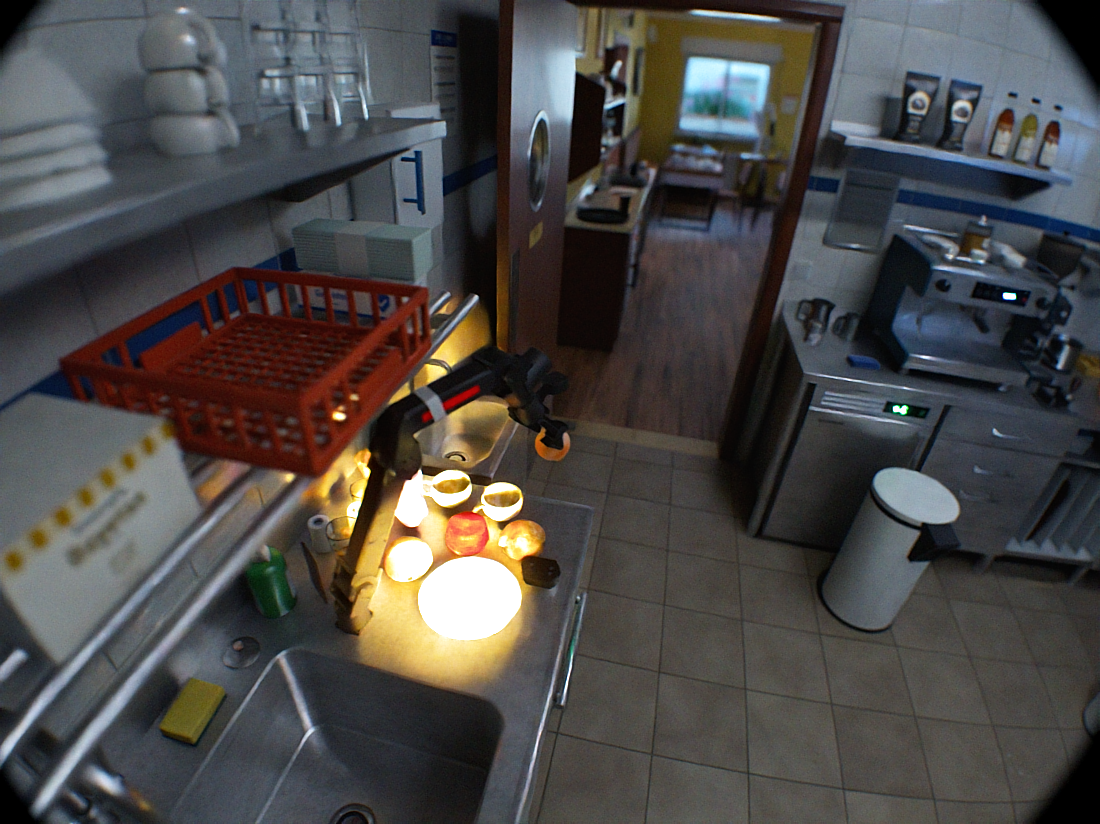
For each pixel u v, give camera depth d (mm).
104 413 503
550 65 1884
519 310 2036
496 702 938
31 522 378
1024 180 1945
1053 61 1729
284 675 1012
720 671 1946
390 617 1074
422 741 1072
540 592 1142
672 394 3585
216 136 598
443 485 1374
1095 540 2160
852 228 2270
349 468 1422
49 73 386
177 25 525
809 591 2263
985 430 1962
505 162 1625
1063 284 2146
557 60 1970
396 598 1113
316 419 706
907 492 1884
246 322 939
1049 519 2187
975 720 1752
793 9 1907
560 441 1184
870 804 1538
